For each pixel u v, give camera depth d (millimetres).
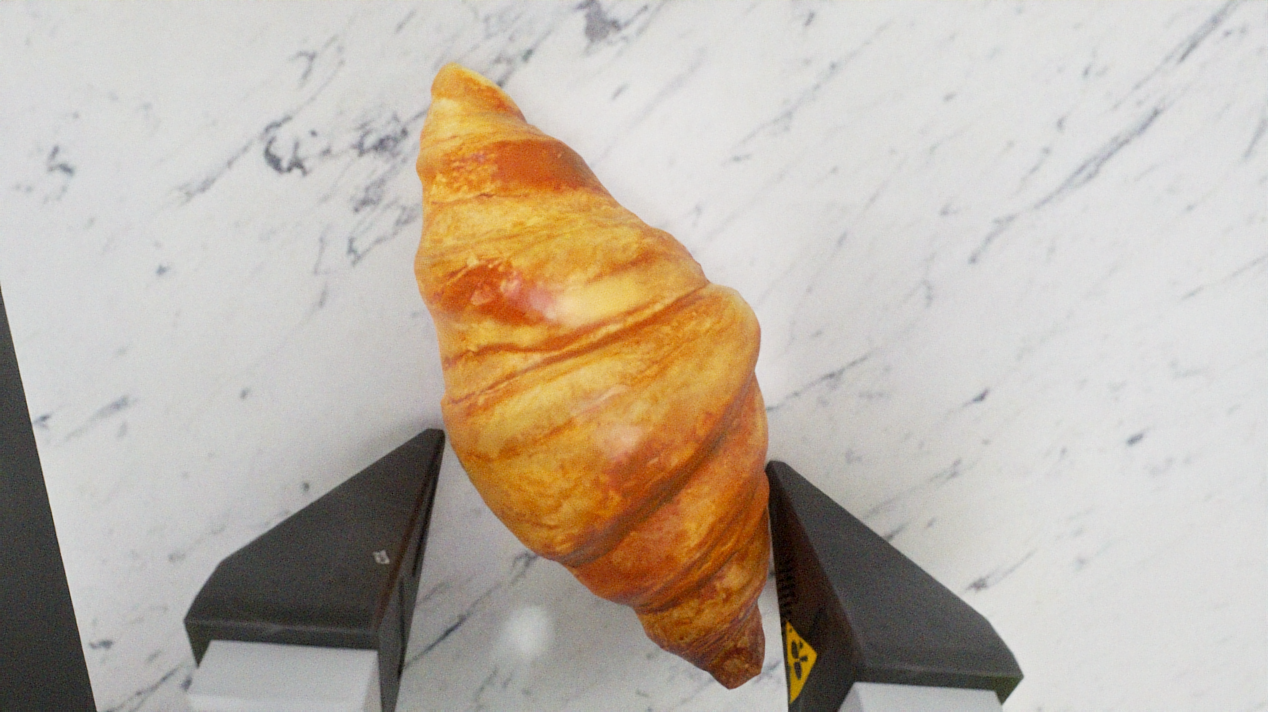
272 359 172
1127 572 180
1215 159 166
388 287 170
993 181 167
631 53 163
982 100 164
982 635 123
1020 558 180
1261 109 165
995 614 182
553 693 184
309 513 130
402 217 167
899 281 170
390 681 123
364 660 108
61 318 170
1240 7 162
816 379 173
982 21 162
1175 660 184
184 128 164
